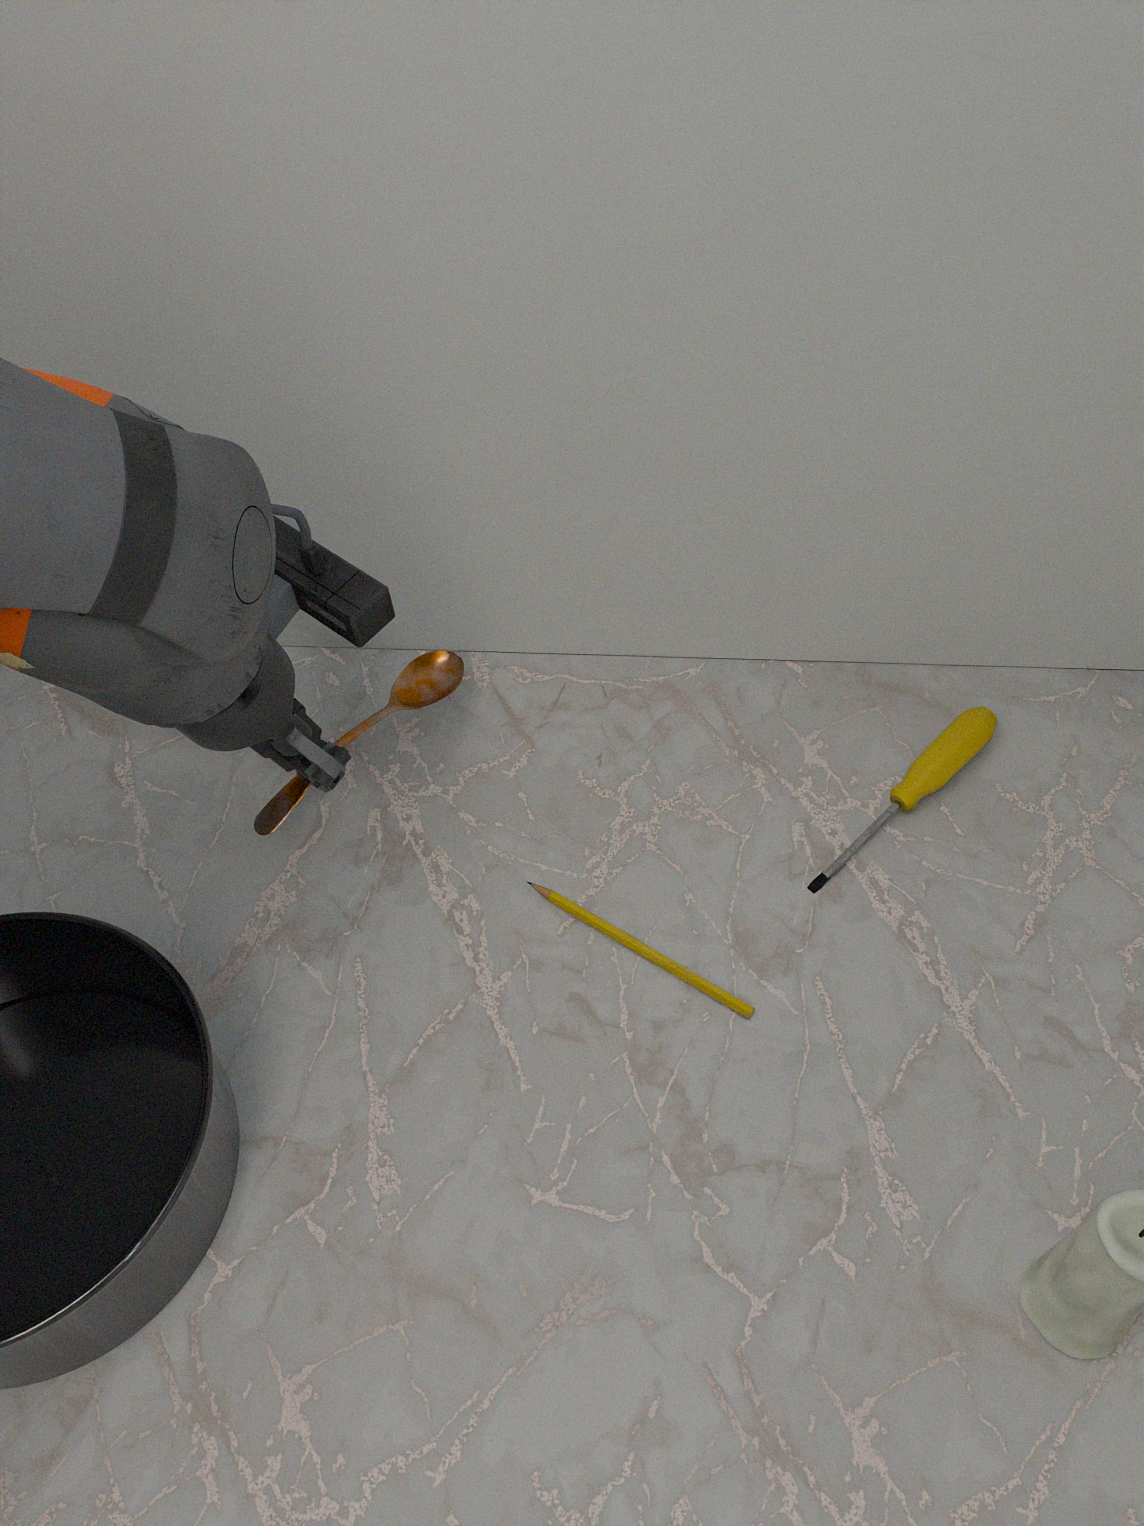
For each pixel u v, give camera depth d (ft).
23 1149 2.402
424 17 1.976
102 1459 2.095
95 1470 2.086
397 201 2.221
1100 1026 2.523
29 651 1.766
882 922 2.675
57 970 2.533
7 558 1.453
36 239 2.319
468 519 2.809
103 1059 2.509
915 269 2.269
